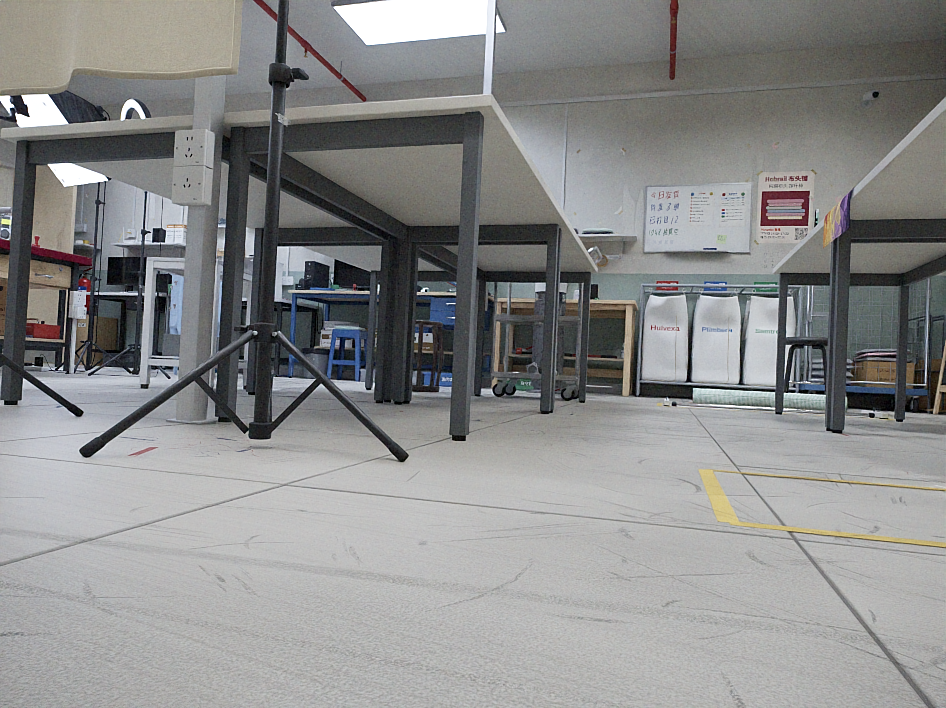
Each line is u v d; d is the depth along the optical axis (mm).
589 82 5907
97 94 7101
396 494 825
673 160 5684
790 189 5421
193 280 1570
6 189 7744
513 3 4955
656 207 5697
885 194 1956
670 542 652
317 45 5762
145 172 2102
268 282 1185
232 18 1229
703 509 822
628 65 5817
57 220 6751
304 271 6627
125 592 446
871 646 414
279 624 404
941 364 4554
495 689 335
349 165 1923
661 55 5646
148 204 7164
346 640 385
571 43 5514
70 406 1583
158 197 7146
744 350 5259
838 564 602
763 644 409
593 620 435
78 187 7452
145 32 1270
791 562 600
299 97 6712
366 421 1126
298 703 312
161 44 1267
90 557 518
